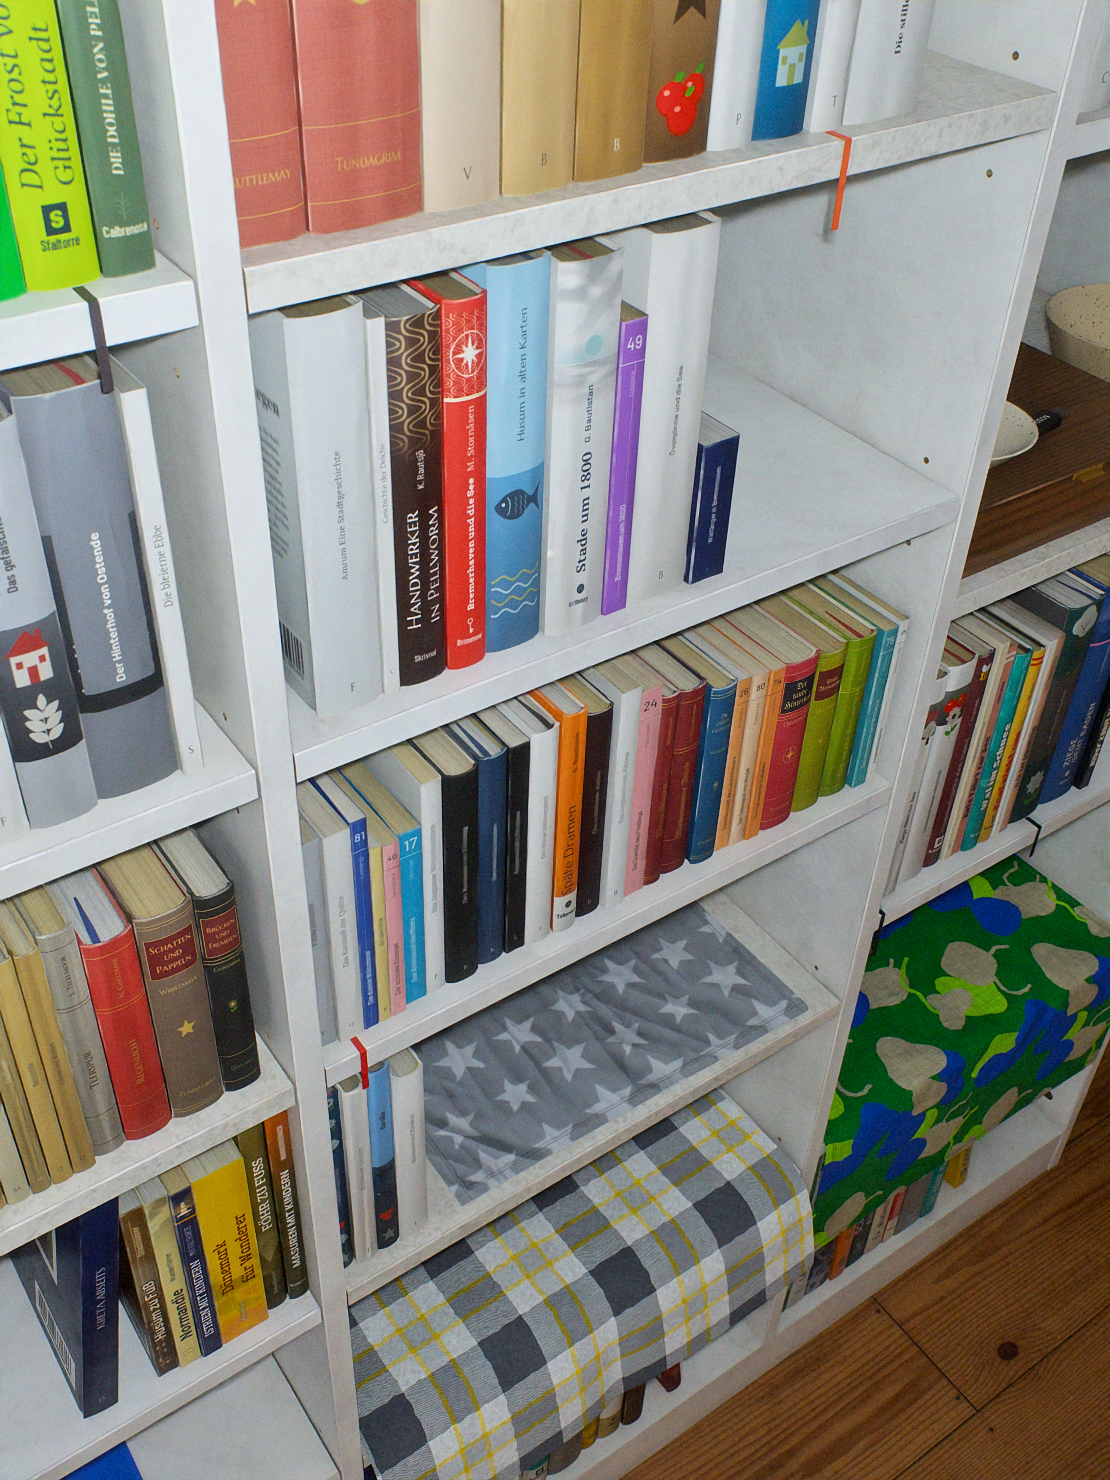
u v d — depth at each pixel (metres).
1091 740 1.346
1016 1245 1.857
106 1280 0.916
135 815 0.709
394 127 0.611
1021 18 0.820
